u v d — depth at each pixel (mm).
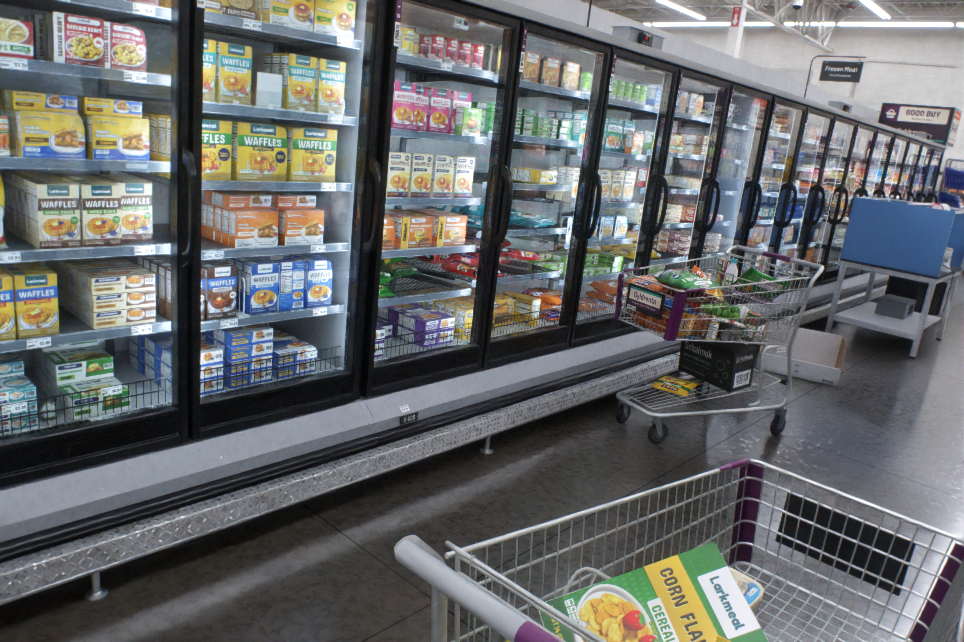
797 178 6396
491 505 3182
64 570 2183
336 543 2769
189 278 2460
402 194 3257
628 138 4533
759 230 6046
